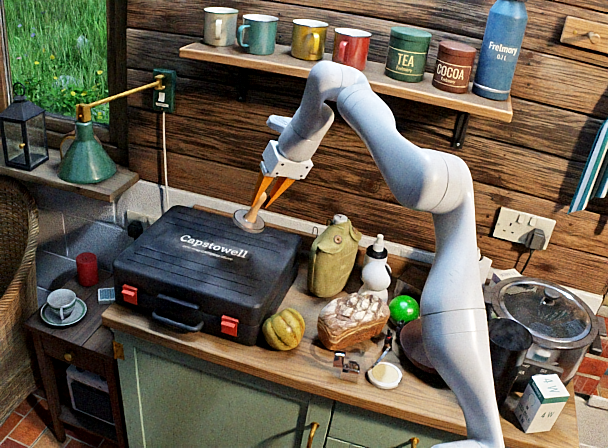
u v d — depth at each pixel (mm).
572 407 1189
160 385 1418
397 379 1215
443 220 836
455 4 1213
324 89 996
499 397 1113
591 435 1683
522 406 1134
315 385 1200
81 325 1695
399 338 1319
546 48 1194
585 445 1708
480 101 1153
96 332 1677
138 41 1504
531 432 1117
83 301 1792
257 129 1526
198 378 1356
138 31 1489
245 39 1261
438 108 1344
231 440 1440
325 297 1448
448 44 1156
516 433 1117
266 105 1484
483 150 1358
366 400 1176
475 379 731
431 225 1503
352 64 1218
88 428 1893
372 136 877
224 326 1251
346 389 1193
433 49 1280
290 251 1410
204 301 1249
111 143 1757
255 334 1260
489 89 1163
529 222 1396
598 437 1678
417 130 1389
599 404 1603
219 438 1452
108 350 1619
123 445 1848
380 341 1336
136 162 1706
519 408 1145
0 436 1970
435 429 1188
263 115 1501
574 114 1242
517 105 1277
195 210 1535
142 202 1772
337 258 1375
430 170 770
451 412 1158
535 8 1160
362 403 1183
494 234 1444
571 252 1408
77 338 1645
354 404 1192
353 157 1480
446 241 812
